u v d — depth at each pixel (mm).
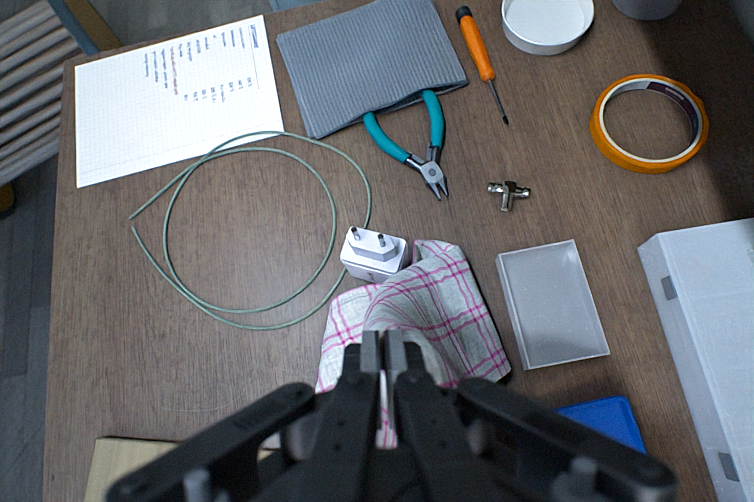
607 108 411
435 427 109
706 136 381
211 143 444
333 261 396
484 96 428
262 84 458
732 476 291
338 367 360
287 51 461
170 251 416
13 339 1231
